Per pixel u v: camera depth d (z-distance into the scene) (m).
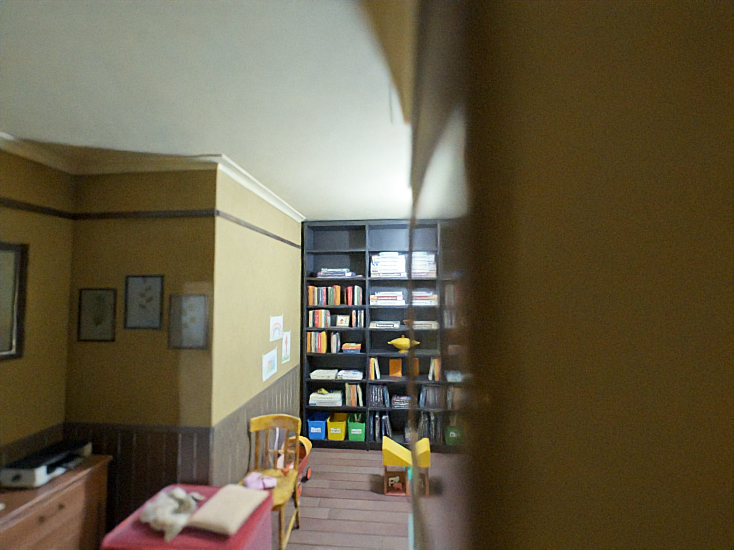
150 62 1.150
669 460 0.063
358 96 1.358
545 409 0.117
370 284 3.848
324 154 1.938
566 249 0.101
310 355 3.779
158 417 1.964
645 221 0.068
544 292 0.117
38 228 1.891
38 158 1.881
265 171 2.210
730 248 0.051
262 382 2.638
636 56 0.071
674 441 0.062
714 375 0.054
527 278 0.132
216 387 1.978
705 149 0.055
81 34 1.023
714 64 0.053
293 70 1.196
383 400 3.684
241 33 1.022
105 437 1.978
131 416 1.981
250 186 2.421
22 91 1.313
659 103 0.064
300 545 2.198
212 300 1.972
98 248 2.062
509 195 0.152
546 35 0.113
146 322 1.999
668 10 0.062
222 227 2.063
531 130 0.126
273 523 2.407
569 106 0.098
